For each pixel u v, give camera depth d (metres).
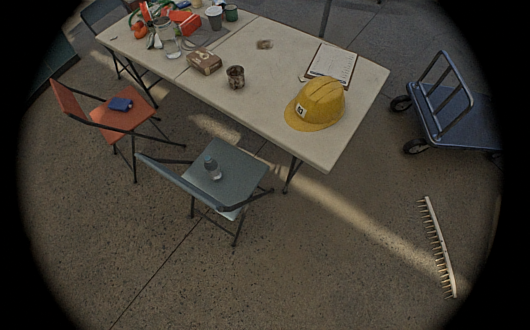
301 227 1.468
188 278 1.331
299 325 1.209
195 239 1.439
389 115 1.889
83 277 1.313
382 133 1.802
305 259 1.377
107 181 1.631
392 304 1.238
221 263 1.372
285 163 1.684
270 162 1.689
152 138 1.433
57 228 1.458
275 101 0.992
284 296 1.283
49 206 1.535
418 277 1.301
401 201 1.536
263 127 0.928
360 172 1.644
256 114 0.959
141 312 1.234
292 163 1.124
